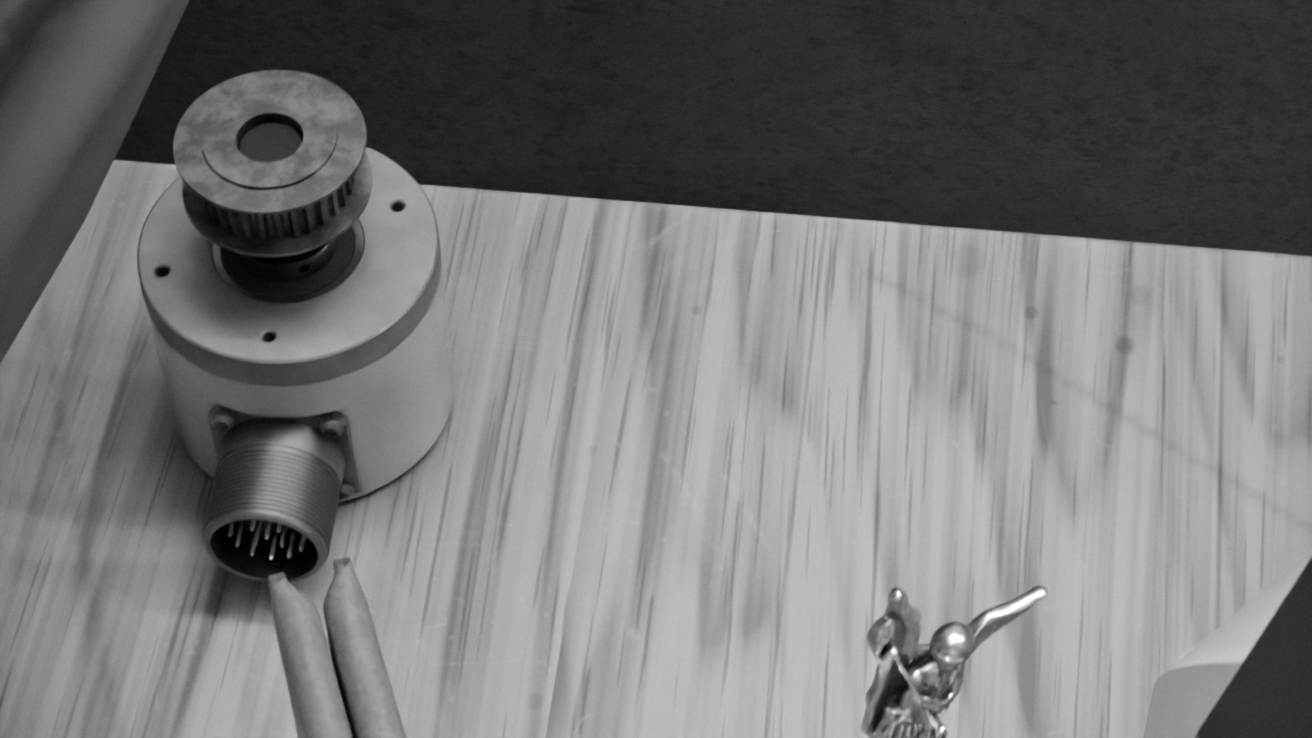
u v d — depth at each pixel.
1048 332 0.629
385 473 0.601
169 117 1.571
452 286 0.637
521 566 0.595
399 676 0.580
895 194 1.557
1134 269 0.639
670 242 0.644
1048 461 0.609
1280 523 0.600
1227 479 0.606
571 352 0.626
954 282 0.637
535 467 0.609
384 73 1.527
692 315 0.632
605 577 0.593
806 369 0.623
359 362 0.571
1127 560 0.595
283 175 0.552
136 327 0.631
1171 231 1.556
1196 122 1.491
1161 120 1.492
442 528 0.600
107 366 0.625
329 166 0.554
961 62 1.476
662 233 0.645
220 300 0.574
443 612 0.588
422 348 0.585
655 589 0.591
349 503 0.604
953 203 1.557
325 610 0.480
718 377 0.622
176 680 0.579
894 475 0.607
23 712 0.575
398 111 1.548
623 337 0.628
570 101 1.528
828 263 0.640
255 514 0.568
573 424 0.615
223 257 0.580
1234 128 1.491
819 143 1.533
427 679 0.579
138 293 0.636
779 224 0.647
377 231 0.584
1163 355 0.625
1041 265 0.640
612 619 0.587
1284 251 1.559
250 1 1.496
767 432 0.614
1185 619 0.587
